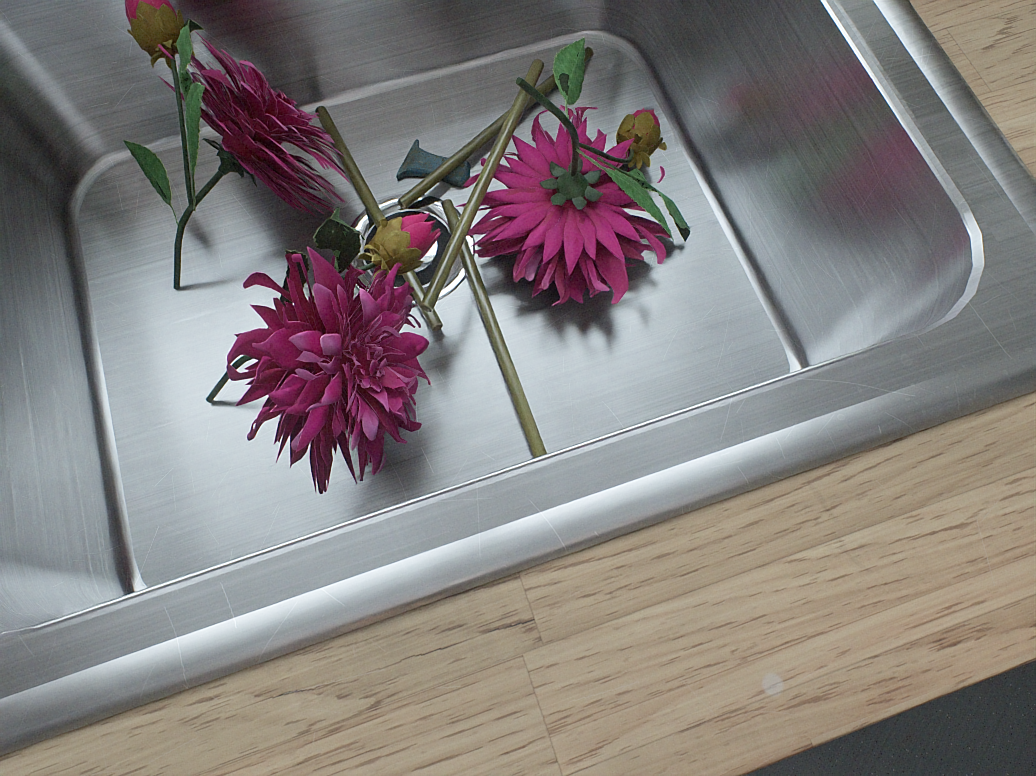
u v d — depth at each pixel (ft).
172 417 1.630
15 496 1.256
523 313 1.721
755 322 1.714
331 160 1.726
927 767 3.587
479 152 1.880
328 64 1.847
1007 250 1.128
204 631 0.932
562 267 1.646
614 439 1.022
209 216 1.811
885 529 0.987
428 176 1.791
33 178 1.699
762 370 1.672
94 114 1.758
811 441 1.016
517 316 1.718
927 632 0.942
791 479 1.011
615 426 1.625
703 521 0.990
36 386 1.429
